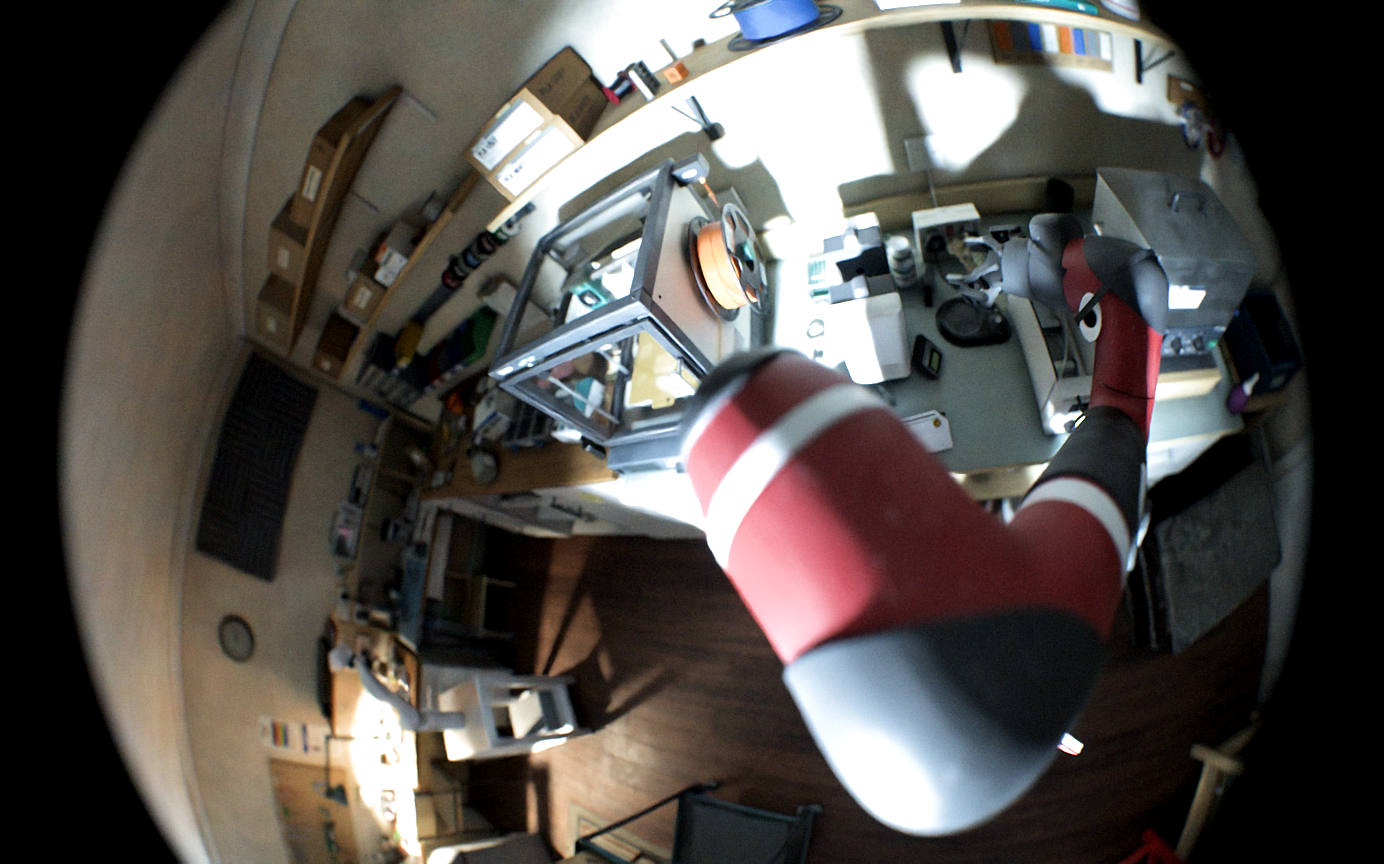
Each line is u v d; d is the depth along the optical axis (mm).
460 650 2010
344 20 248
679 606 1833
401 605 1992
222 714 797
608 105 590
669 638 1802
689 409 177
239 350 1242
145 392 343
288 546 1532
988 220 667
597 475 1082
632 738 1713
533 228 954
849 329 587
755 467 146
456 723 1404
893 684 94
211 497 1066
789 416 145
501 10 383
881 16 265
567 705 1824
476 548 2787
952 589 98
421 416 2262
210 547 1017
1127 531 114
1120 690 651
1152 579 595
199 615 859
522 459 1321
